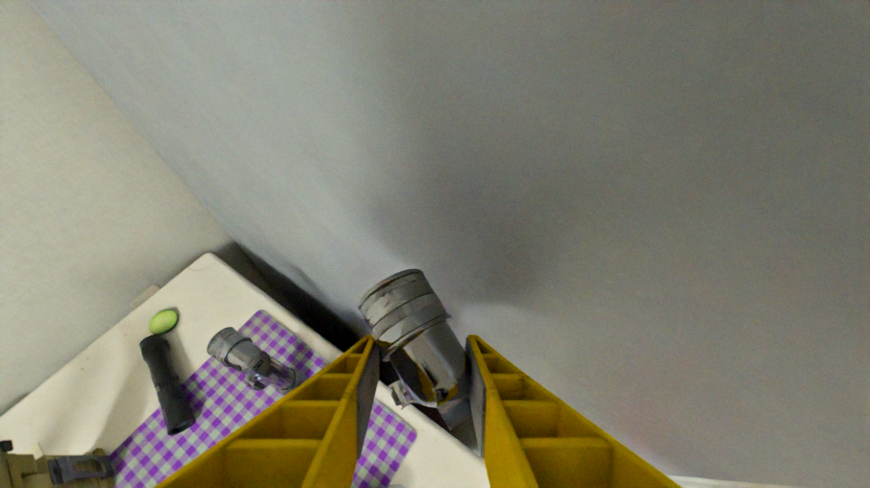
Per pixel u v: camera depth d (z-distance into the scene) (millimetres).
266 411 77
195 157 329
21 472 281
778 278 82
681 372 130
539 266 134
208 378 414
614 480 67
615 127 78
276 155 208
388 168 146
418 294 116
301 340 445
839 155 60
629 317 124
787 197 69
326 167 180
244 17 129
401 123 120
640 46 65
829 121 57
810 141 61
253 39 136
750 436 133
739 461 151
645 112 73
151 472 360
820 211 67
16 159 357
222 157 276
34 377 476
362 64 111
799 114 59
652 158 79
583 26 68
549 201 106
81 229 437
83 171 410
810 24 51
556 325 159
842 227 67
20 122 346
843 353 86
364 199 181
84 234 443
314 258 343
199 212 570
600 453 68
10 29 312
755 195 72
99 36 239
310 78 132
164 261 559
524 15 73
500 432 75
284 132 179
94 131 400
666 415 160
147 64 224
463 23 82
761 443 133
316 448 66
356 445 92
